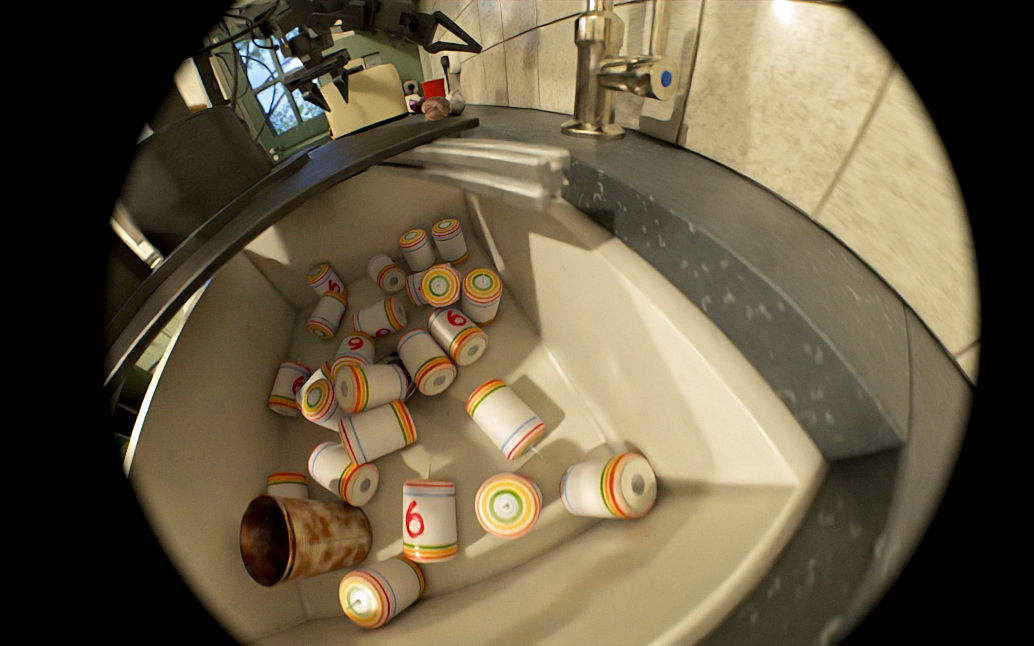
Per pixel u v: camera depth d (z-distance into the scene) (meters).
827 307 0.055
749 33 0.064
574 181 0.142
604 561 0.101
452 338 0.266
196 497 0.068
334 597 0.117
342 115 0.456
